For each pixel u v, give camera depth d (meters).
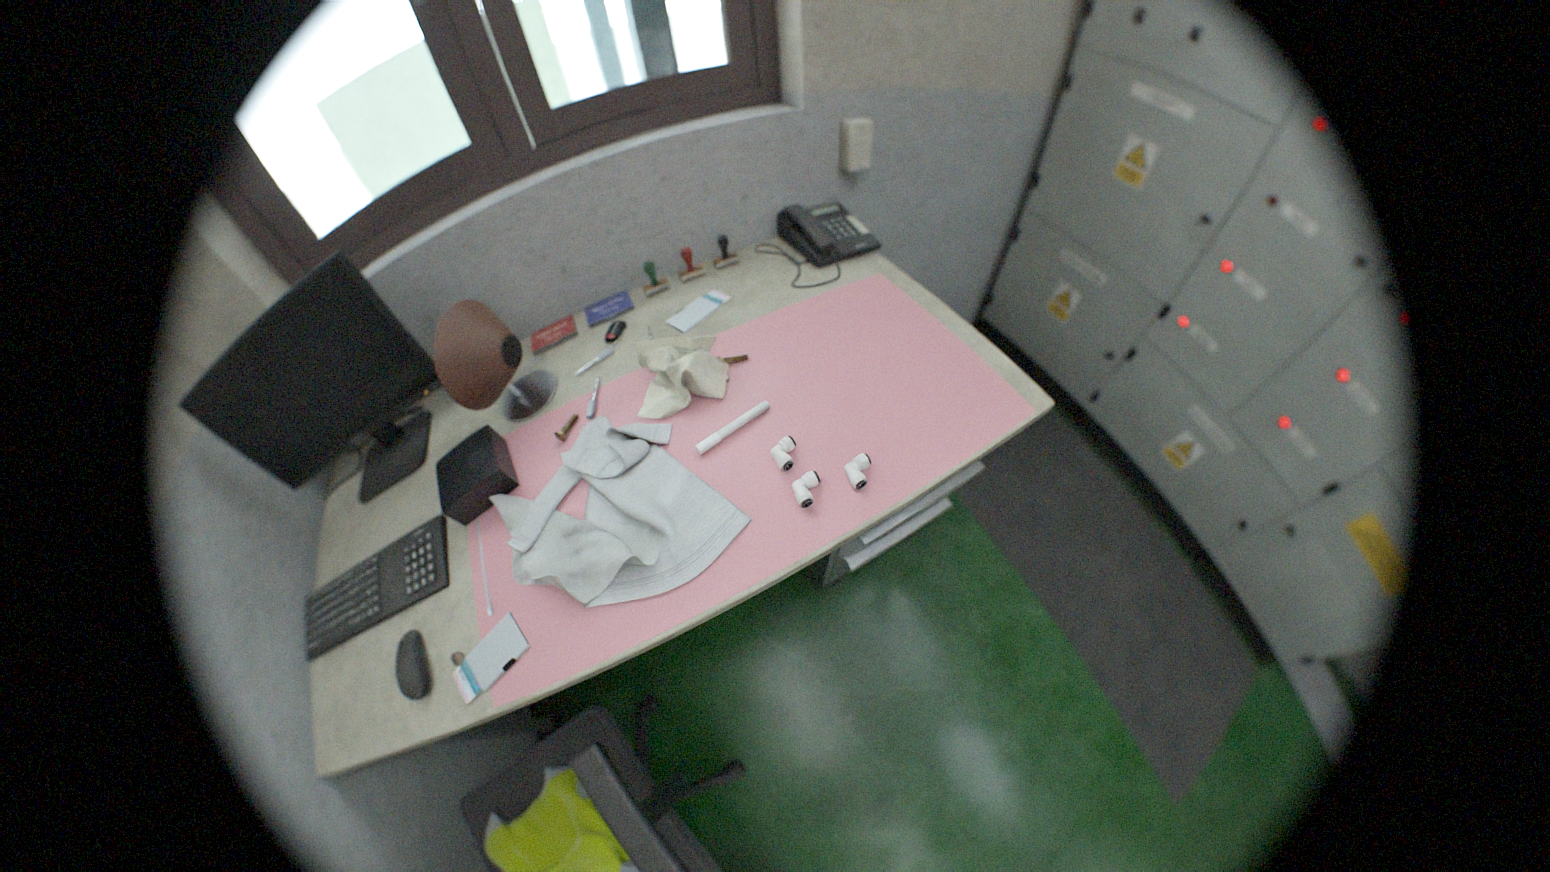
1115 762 0.758
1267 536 0.725
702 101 0.633
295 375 0.365
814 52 0.562
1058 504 1.229
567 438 0.592
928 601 1.107
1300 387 0.541
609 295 0.798
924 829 0.758
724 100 0.650
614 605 0.446
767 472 0.536
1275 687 0.708
